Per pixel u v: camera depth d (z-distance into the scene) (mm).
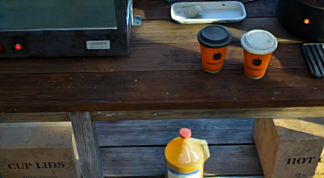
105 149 2008
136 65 1371
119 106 1260
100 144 2030
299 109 1332
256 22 1525
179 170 1719
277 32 1480
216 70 1330
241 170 1906
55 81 1325
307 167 1746
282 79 1308
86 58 1402
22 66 1380
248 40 1241
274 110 1334
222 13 1566
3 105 1256
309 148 1670
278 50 1409
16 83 1322
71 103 1255
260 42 1238
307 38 1424
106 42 1351
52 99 1268
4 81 1330
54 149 1705
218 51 1269
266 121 1799
